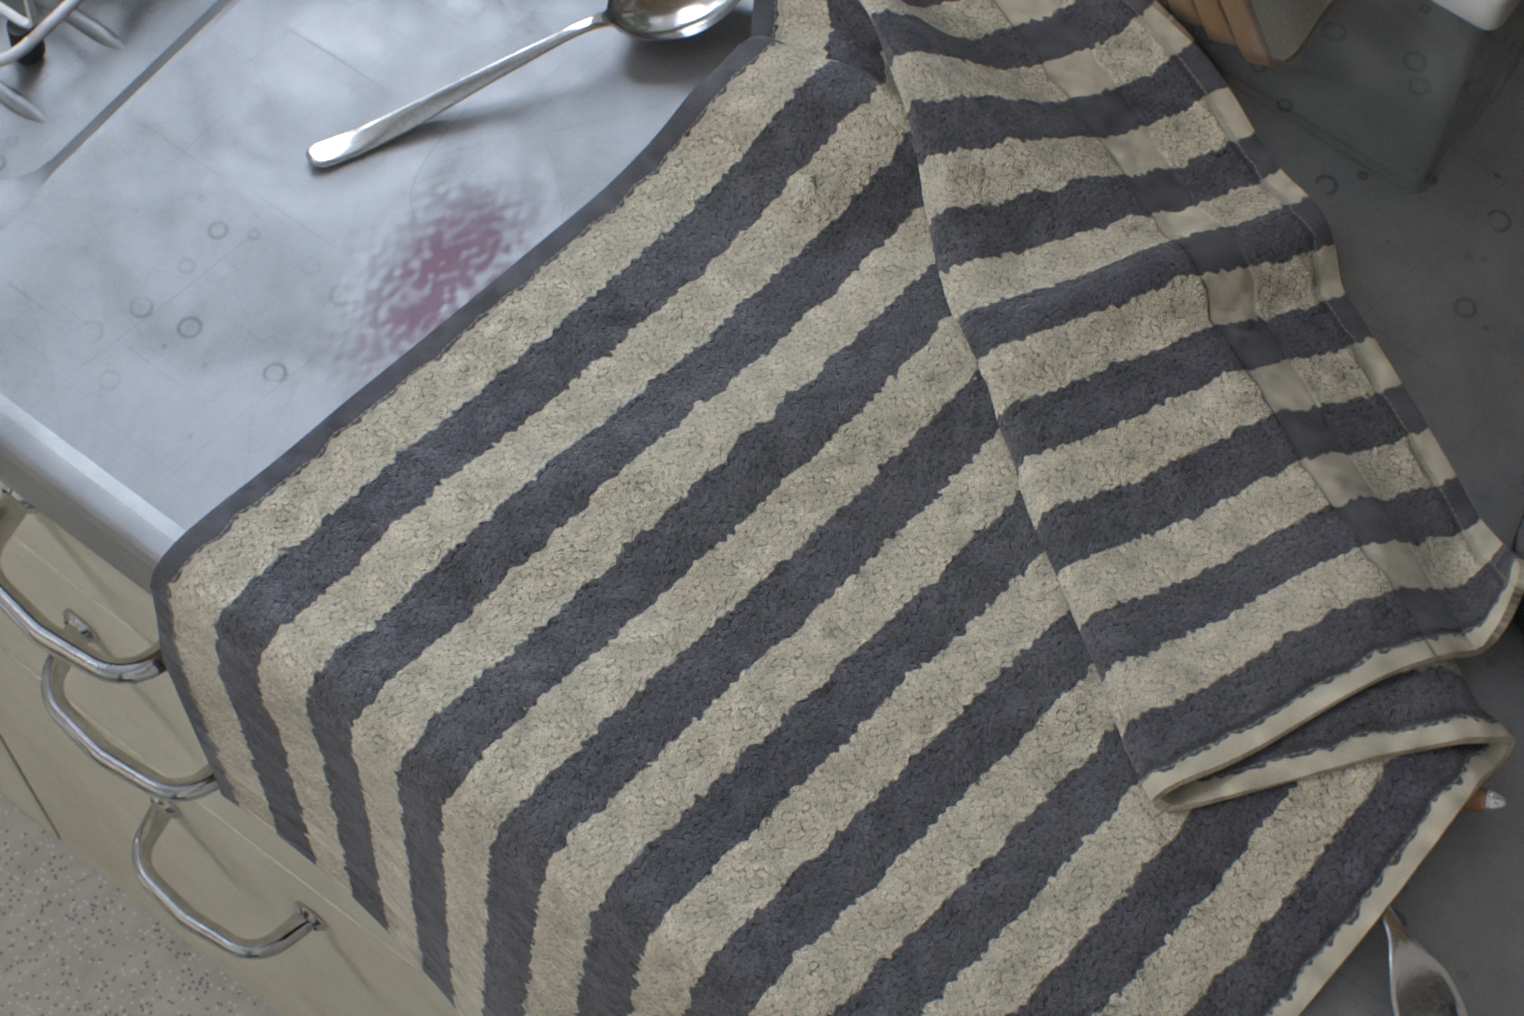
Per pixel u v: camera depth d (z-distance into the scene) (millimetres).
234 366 1036
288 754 1055
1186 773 934
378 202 1070
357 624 981
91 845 1712
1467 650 959
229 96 1093
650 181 1070
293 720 1006
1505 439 1029
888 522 1005
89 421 1024
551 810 949
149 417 1025
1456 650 955
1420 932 939
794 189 1059
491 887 982
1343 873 932
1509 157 1089
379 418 1020
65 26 1117
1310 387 1026
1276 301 1045
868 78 1064
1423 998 921
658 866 939
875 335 1033
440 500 1001
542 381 1028
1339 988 929
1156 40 1095
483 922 1017
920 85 1049
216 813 1374
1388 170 1085
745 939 927
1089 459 1001
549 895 954
